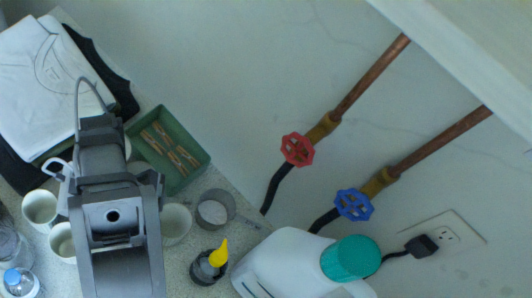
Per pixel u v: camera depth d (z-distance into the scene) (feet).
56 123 2.569
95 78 2.640
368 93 1.761
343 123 1.972
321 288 1.899
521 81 0.677
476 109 1.373
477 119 1.380
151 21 2.629
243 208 2.707
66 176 2.114
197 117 2.962
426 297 2.330
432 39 0.734
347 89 1.829
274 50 2.005
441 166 1.722
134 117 2.828
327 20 1.686
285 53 1.965
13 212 2.721
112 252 1.291
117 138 1.555
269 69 2.113
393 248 2.273
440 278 2.147
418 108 1.633
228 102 2.563
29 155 2.520
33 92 2.621
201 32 2.329
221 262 2.172
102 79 2.864
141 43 2.892
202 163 2.729
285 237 2.061
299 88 2.041
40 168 2.694
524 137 0.723
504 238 1.714
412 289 2.378
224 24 2.150
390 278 2.467
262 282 2.177
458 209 1.793
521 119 0.709
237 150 2.841
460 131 1.451
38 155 2.586
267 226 2.684
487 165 1.570
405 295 2.463
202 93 2.716
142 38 2.840
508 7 0.701
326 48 1.775
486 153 1.543
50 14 2.975
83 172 1.408
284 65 2.018
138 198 1.186
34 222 2.627
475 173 1.627
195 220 2.697
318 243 1.867
